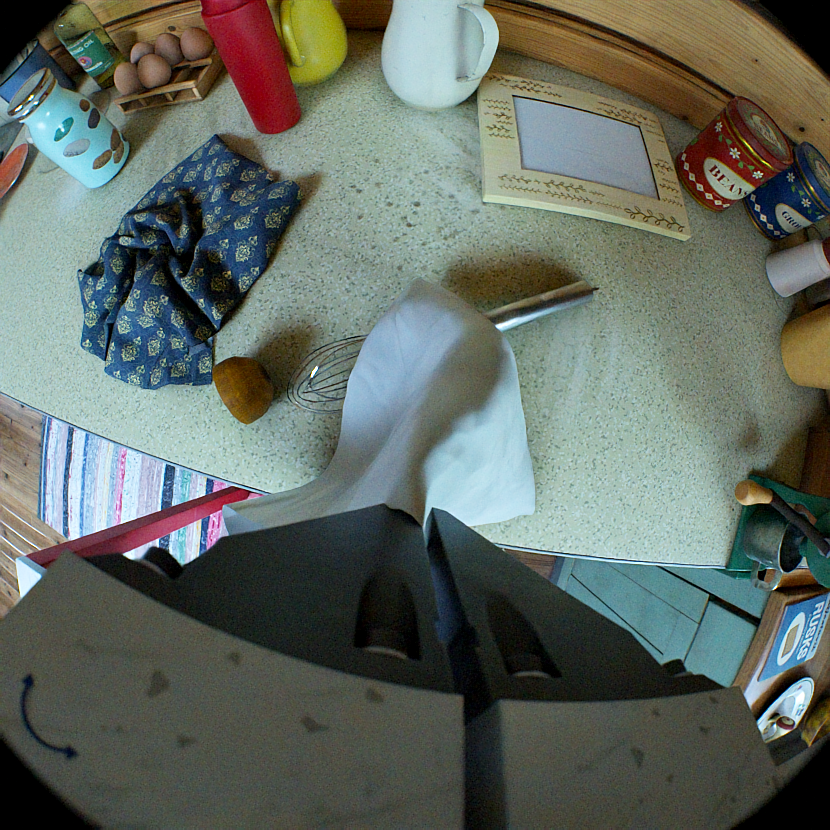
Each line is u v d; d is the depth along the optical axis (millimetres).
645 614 597
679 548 312
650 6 206
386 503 85
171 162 317
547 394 315
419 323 229
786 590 311
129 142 318
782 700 278
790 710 277
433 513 90
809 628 287
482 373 146
